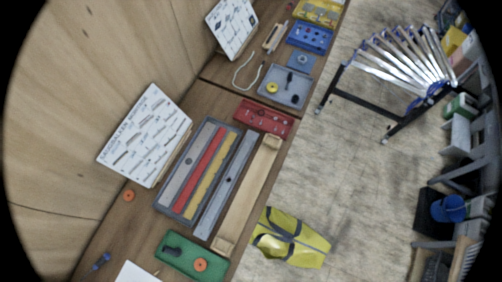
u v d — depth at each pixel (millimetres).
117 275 932
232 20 1320
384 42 1696
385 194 1921
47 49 516
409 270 1669
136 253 972
